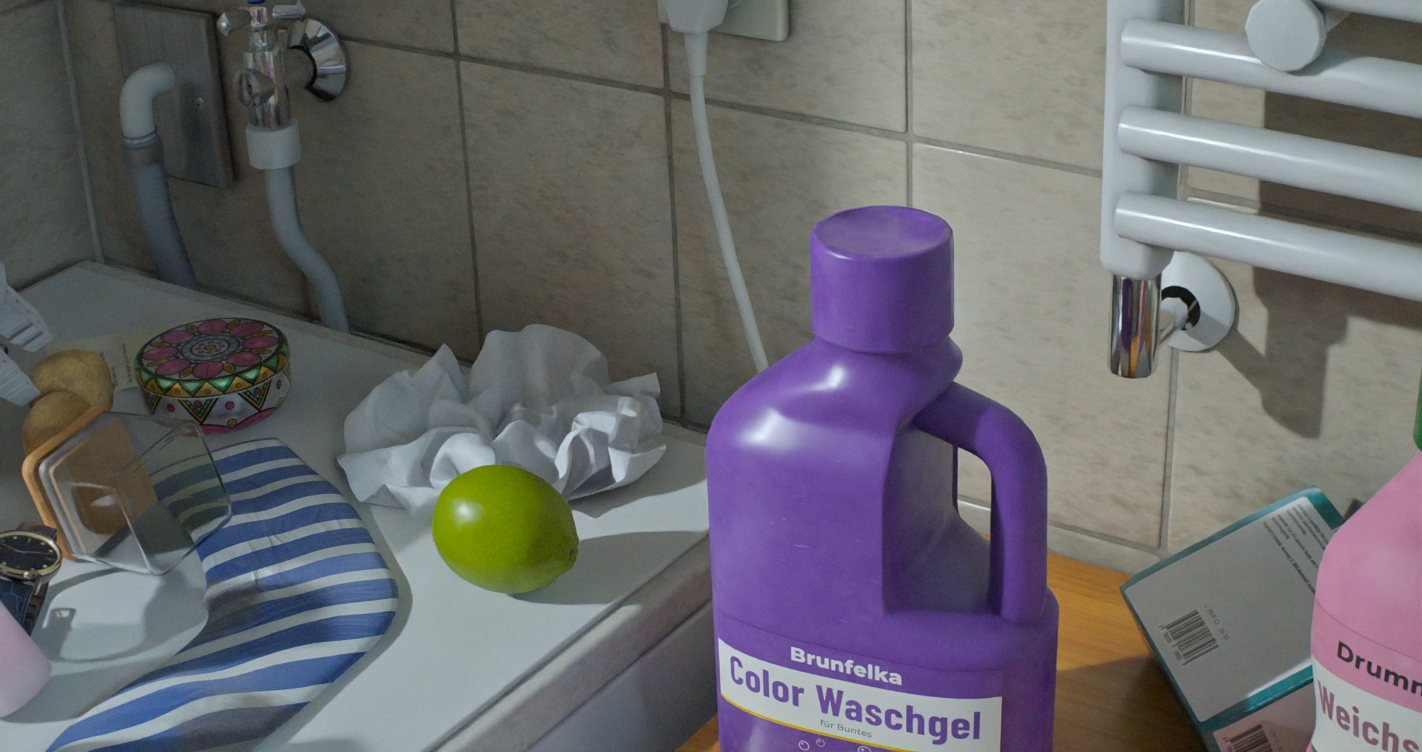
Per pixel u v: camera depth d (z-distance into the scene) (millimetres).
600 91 1203
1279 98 968
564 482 1095
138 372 1188
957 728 882
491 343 1198
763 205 1168
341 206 1364
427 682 968
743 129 1155
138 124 1376
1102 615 1083
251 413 1187
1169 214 924
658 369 1260
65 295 1389
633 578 1042
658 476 1133
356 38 1298
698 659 1077
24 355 1307
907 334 834
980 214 1089
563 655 989
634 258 1237
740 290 1163
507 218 1283
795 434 863
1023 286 1092
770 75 1130
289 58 1293
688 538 1074
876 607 870
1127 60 904
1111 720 1001
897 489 857
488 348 1196
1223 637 958
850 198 1133
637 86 1187
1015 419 854
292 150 1301
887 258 821
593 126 1216
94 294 1388
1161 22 898
